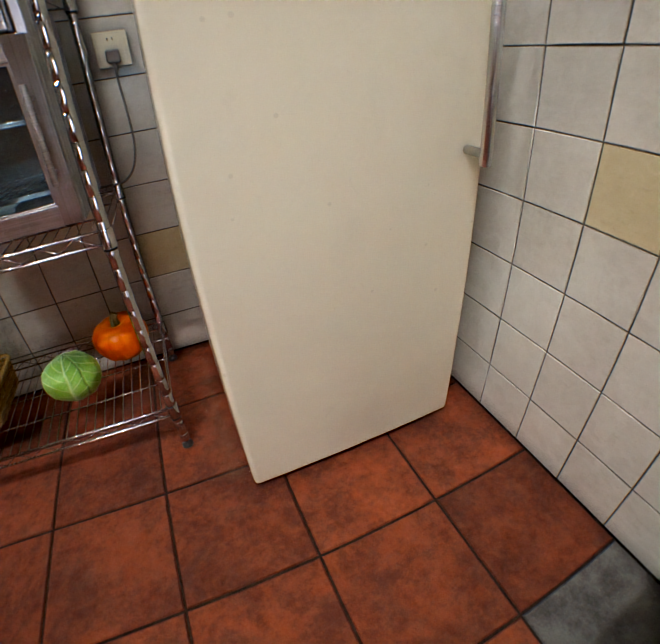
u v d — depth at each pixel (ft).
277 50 1.515
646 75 1.569
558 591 2.193
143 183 3.546
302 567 2.483
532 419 3.022
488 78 1.809
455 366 3.898
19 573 2.384
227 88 1.516
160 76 1.385
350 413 2.921
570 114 2.012
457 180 2.261
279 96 1.621
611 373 2.236
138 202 3.610
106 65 2.815
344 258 2.203
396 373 2.913
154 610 2.230
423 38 1.733
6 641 2.026
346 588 2.351
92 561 2.488
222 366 2.222
